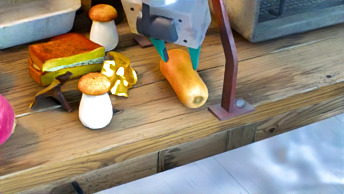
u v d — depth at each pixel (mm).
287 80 1336
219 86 1306
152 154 1255
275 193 999
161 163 1279
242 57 1398
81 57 1287
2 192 1074
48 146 1130
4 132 1079
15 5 1518
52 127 1174
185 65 1261
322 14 1503
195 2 1064
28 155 1108
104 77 1152
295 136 1116
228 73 1196
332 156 1077
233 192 997
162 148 1198
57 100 1240
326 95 1348
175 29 1093
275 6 1471
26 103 1227
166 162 1284
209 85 1307
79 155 1116
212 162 1052
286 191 1004
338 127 1143
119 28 1473
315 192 1004
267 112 1286
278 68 1372
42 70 1254
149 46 1412
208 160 1055
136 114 1218
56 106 1225
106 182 1233
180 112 1230
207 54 1401
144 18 1083
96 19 1345
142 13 1080
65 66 1276
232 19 1459
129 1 1087
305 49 1441
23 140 1140
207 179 1018
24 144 1131
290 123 1405
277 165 1053
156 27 1084
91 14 1351
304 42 1465
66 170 1117
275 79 1337
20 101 1231
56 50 1286
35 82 1284
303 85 1325
